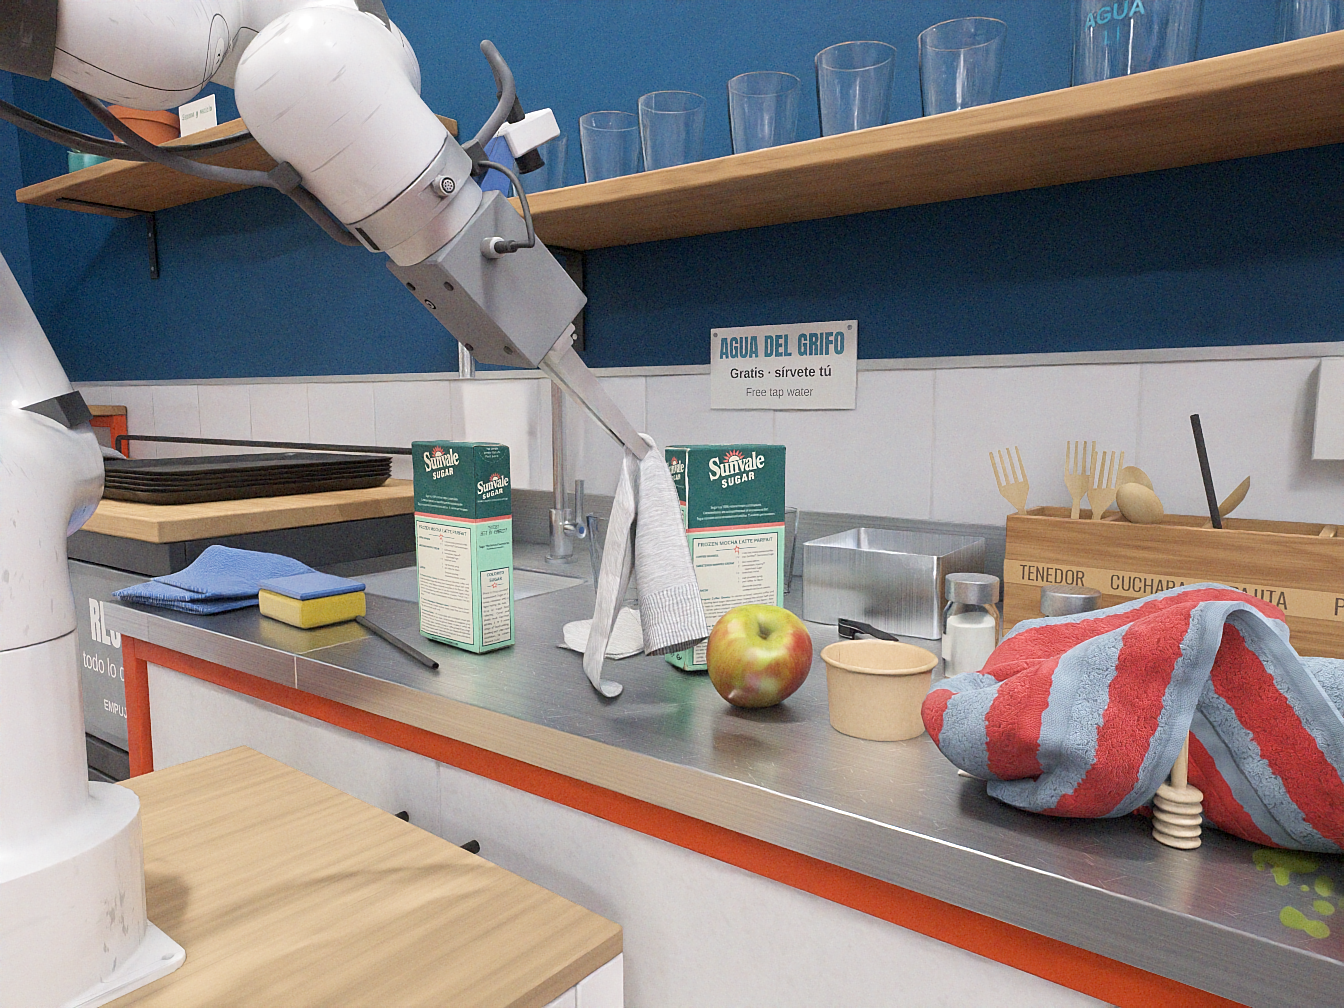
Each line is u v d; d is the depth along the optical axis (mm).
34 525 438
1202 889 405
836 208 1002
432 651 783
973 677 508
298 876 568
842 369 1056
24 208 2362
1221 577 716
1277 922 381
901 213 1004
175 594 939
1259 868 422
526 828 661
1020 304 939
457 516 771
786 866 519
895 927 493
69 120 2169
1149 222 865
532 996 461
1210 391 848
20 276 2363
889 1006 500
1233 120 705
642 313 1229
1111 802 442
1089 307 902
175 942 494
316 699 791
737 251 1132
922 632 817
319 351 1678
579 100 1259
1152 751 433
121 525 1084
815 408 1082
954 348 983
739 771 528
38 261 2350
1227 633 428
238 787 698
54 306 2323
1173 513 875
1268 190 810
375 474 1391
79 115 2137
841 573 856
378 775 764
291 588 876
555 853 646
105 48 422
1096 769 432
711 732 590
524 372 1366
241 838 618
